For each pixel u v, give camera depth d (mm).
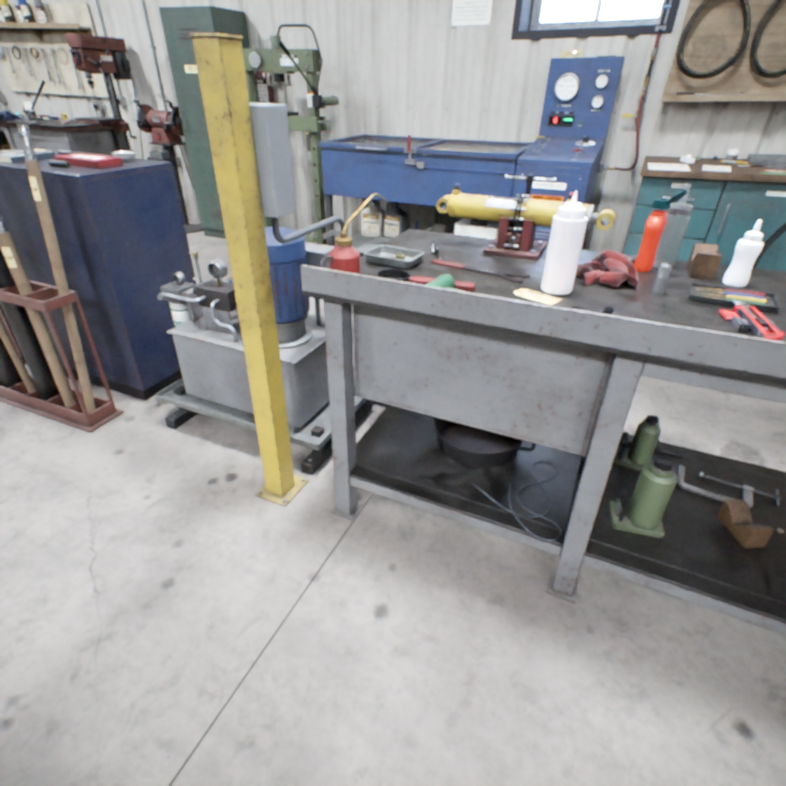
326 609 1507
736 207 2949
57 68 5276
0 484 1963
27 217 2162
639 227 3194
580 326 1100
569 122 3493
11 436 2220
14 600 1537
